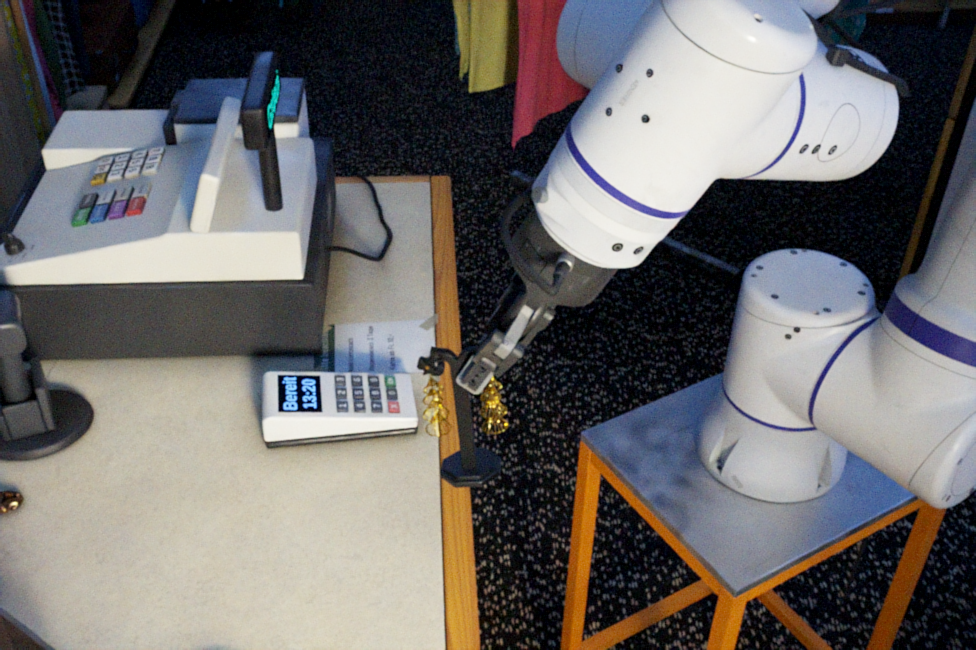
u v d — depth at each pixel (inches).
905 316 45.88
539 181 28.84
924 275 45.99
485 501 92.40
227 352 51.07
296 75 161.09
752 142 26.66
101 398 48.93
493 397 34.10
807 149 28.42
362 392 47.26
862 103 29.27
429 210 62.45
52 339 50.04
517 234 30.19
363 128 147.63
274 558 41.63
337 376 47.88
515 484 94.06
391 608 39.81
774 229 128.23
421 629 39.09
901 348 45.99
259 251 48.10
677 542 53.71
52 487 44.47
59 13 125.40
